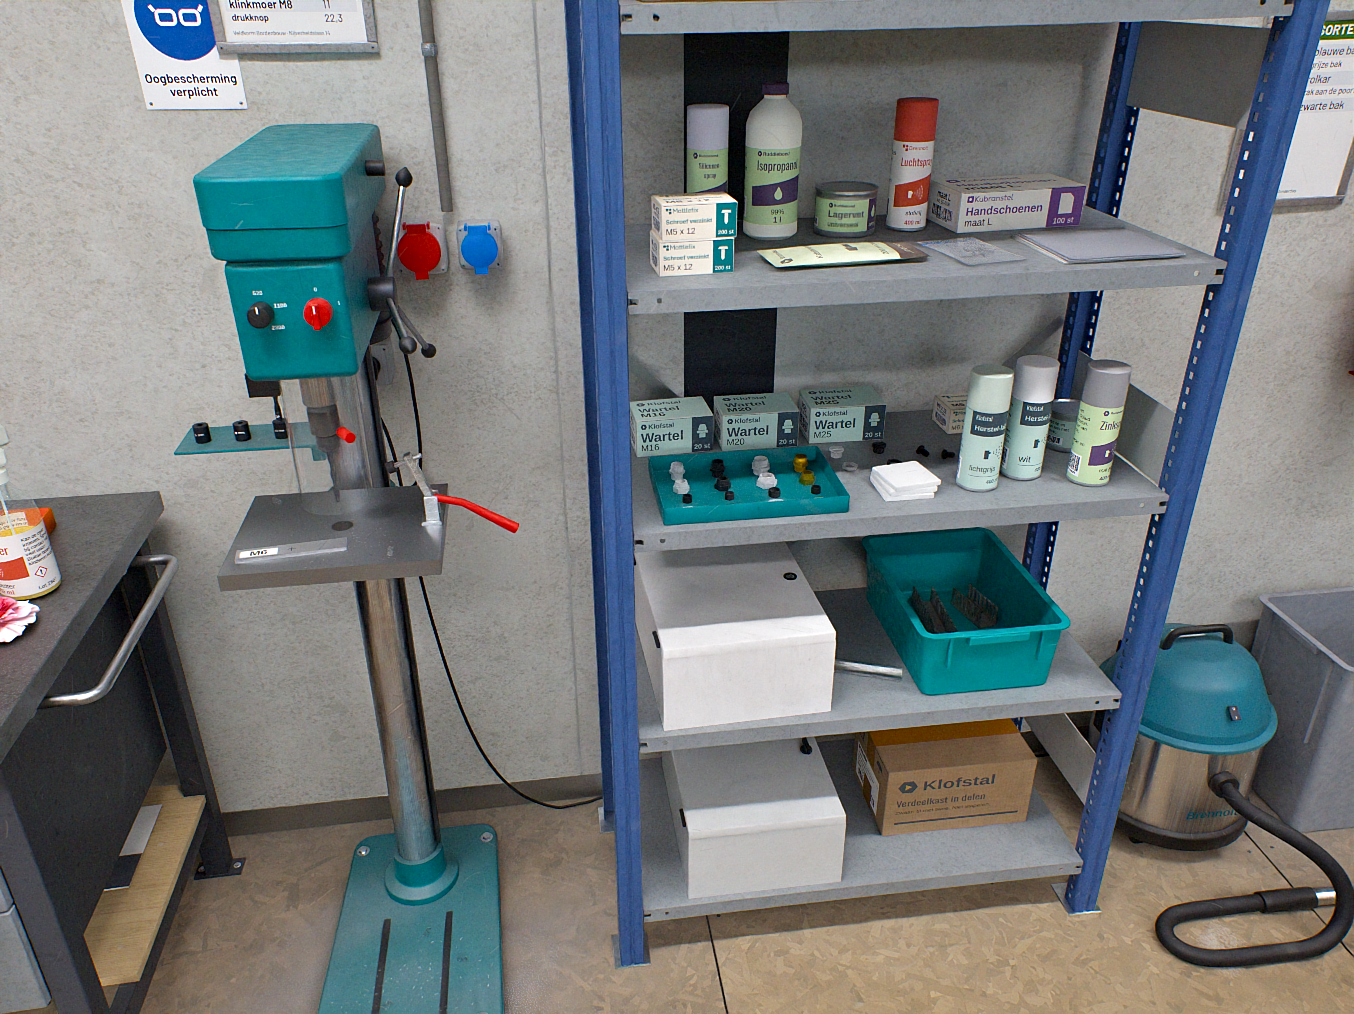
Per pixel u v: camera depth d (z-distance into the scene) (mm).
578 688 2300
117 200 1724
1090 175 1930
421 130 1736
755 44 1744
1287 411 2224
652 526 1627
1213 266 1534
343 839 2336
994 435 1678
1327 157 1971
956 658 1849
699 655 1747
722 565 1974
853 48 1772
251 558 1478
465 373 1936
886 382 2064
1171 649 2177
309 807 2343
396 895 2117
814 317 1981
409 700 1943
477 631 2196
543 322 1912
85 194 1713
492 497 2059
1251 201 1492
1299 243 2052
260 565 1470
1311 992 1988
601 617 2154
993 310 2026
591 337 1878
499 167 1779
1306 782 2284
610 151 1337
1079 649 2015
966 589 2200
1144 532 2318
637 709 1755
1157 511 1720
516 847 2308
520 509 2080
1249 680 2124
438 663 2219
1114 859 2272
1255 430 2235
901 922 2123
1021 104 1854
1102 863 2086
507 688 2273
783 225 1676
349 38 1654
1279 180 1482
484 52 1697
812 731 1834
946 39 1787
